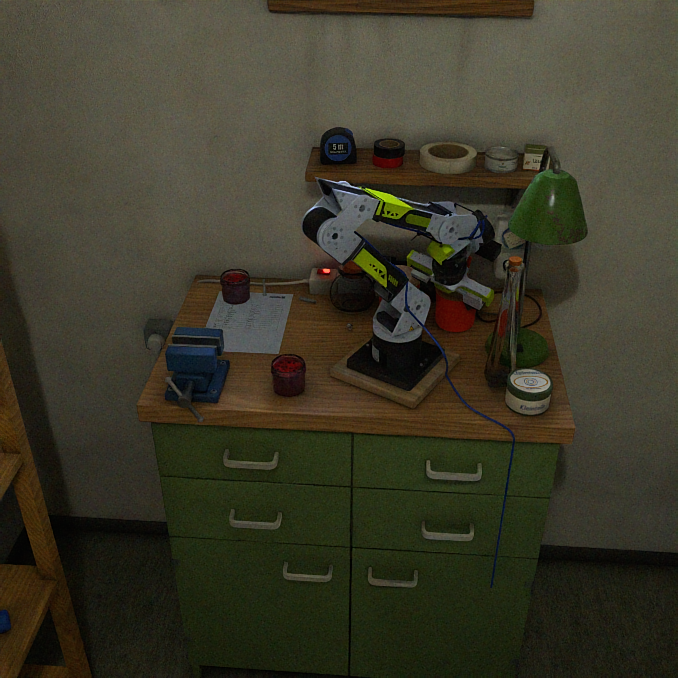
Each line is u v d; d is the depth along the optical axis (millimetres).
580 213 1348
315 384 1587
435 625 1838
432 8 1557
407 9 1561
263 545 1738
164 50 1659
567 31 1580
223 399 1547
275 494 1653
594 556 2350
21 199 1868
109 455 2285
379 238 1853
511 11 1549
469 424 1497
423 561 1727
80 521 2434
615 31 1573
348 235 1360
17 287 2000
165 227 1879
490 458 1558
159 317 2017
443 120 1694
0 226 1911
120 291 1984
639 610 2225
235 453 1600
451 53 1619
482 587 1758
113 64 1682
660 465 2154
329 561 1749
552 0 1552
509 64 1622
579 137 1692
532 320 1781
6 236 1924
